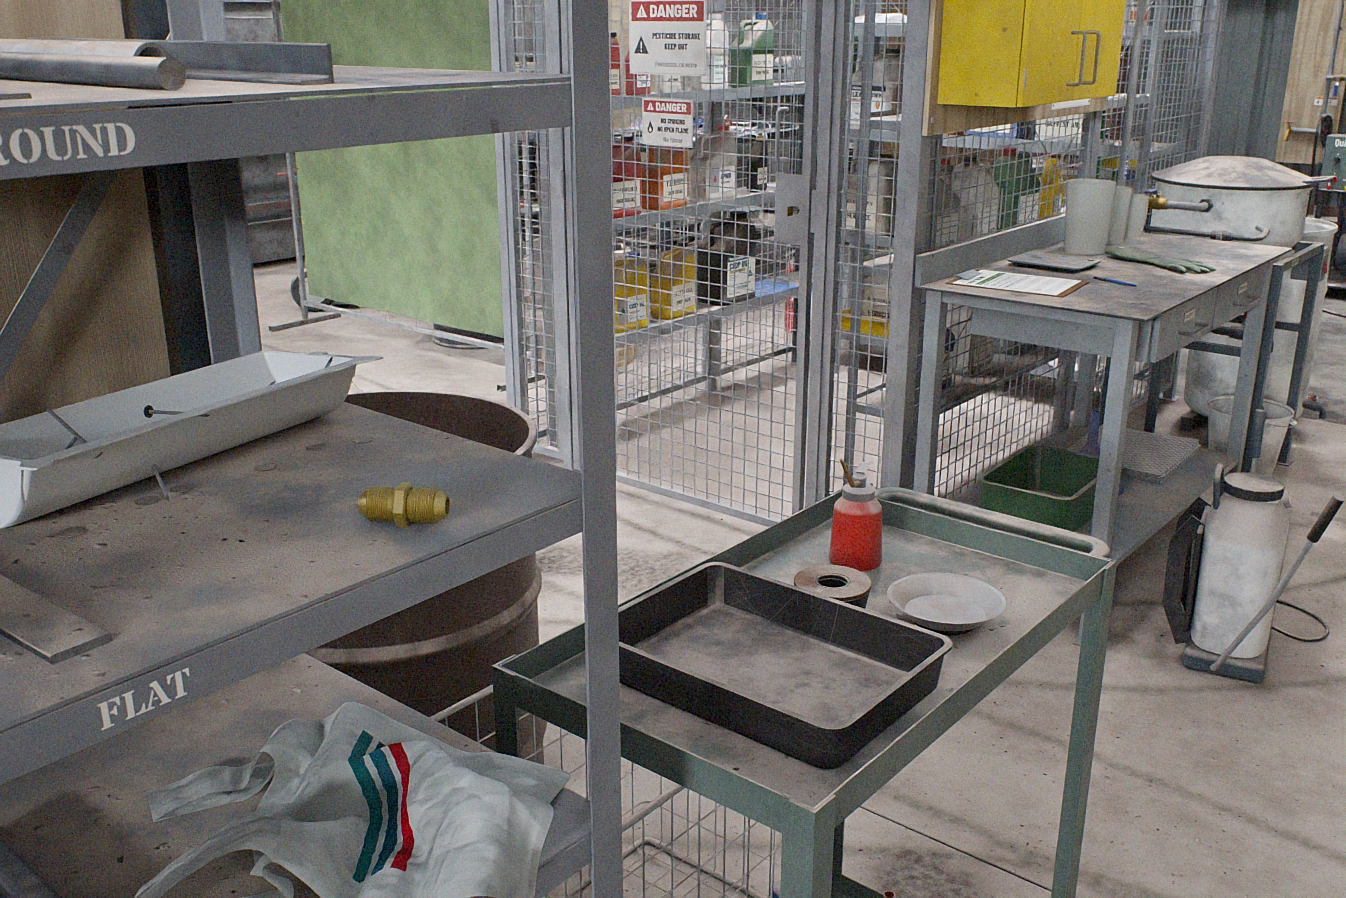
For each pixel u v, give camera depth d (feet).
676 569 12.432
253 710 4.278
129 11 3.945
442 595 6.762
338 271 21.308
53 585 2.771
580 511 3.321
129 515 3.158
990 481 11.659
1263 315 12.893
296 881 3.433
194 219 4.182
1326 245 15.475
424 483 3.371
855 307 11.794
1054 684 10.292
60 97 2.250
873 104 18.363
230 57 2.886
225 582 2.784
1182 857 8.179
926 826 8.494
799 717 4.232
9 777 2.257
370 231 20.484
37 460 2.908
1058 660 10.674
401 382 18.767
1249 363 13.025
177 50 3.018
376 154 19.861
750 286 17.195
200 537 3.024
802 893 3.957
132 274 4.131
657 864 8.117
